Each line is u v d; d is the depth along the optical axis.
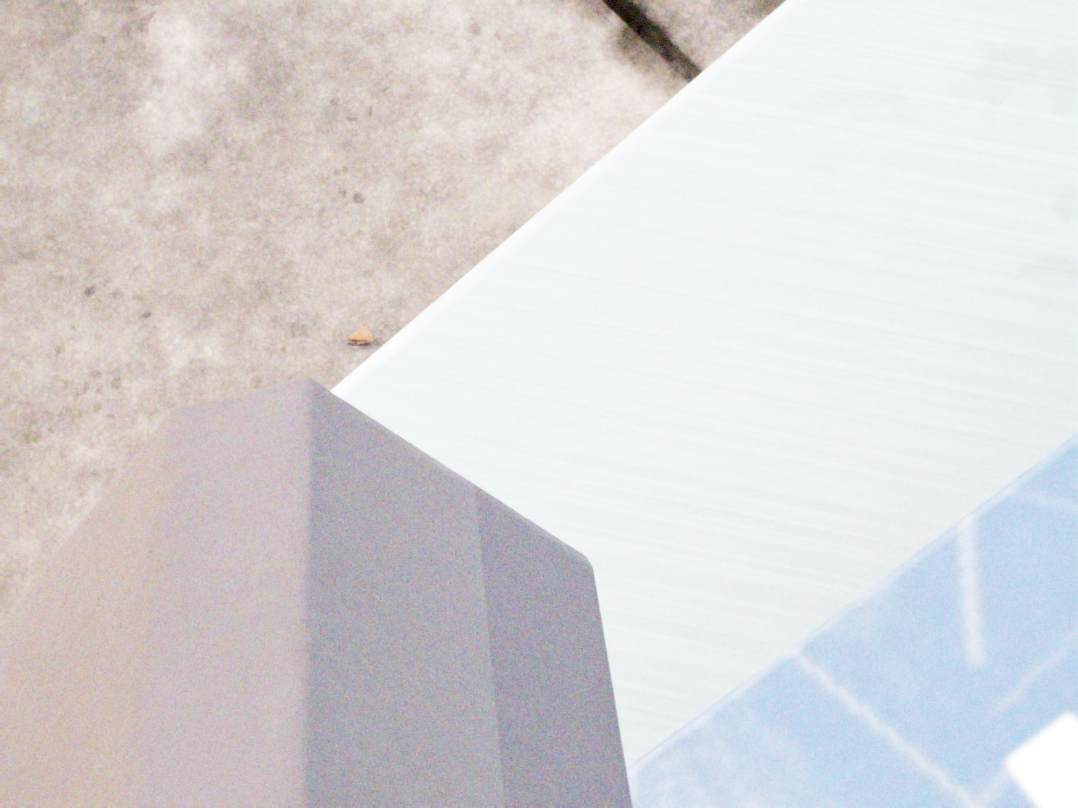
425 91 1.248
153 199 1.251
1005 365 0.345
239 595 0.053
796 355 0.349
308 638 0.051
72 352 1.234
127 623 0.054
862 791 0.241
